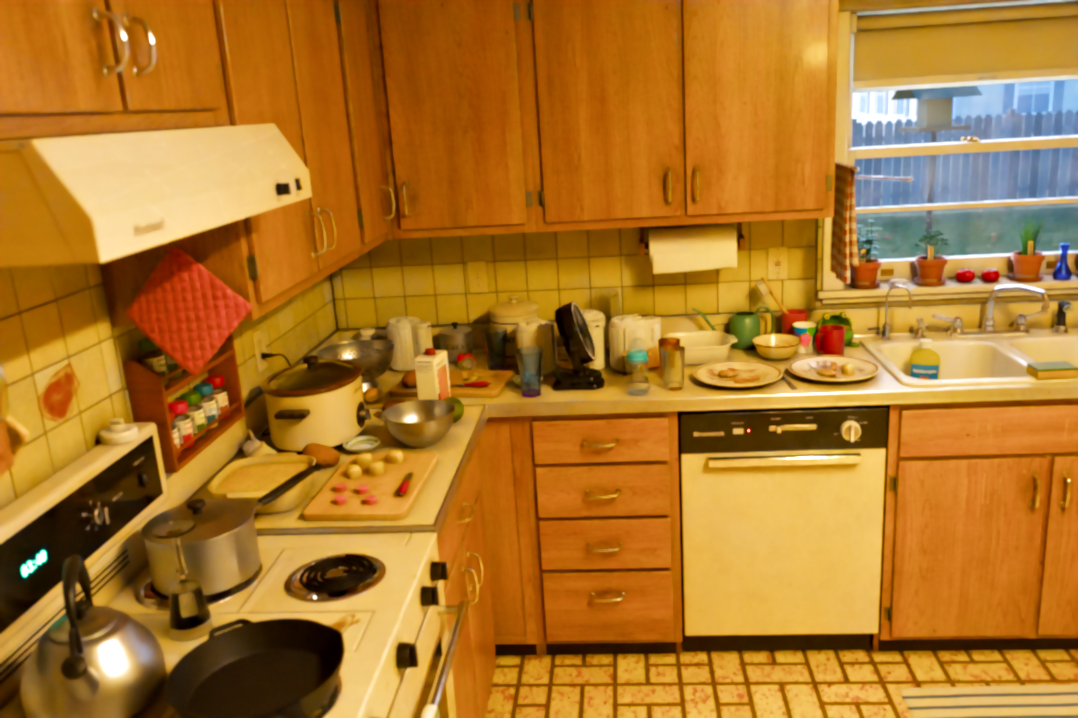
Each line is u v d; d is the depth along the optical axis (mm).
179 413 2056
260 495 2009
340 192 2423
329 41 2378
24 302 1614
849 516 2776
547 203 2873
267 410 2427
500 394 2824
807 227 3142
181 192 1260
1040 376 2618
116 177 1134
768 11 2678
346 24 2534
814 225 3138
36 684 1342
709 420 2720
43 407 1655
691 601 2890
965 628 2836
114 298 1872
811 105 2739
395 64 2793
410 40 2772
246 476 2155
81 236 1045
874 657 2951
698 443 2742
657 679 2907
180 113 1586
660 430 2735
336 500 2043
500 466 2825
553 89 2780
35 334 1641
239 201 1440
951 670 2862
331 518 2008
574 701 2825
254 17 1887
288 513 2062
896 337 3142
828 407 2703
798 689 2816
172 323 1834
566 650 3063
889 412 2689
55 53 1211
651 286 3235
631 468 2774
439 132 2838
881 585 2847
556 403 2716
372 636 1575
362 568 1844
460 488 2359
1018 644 2939
